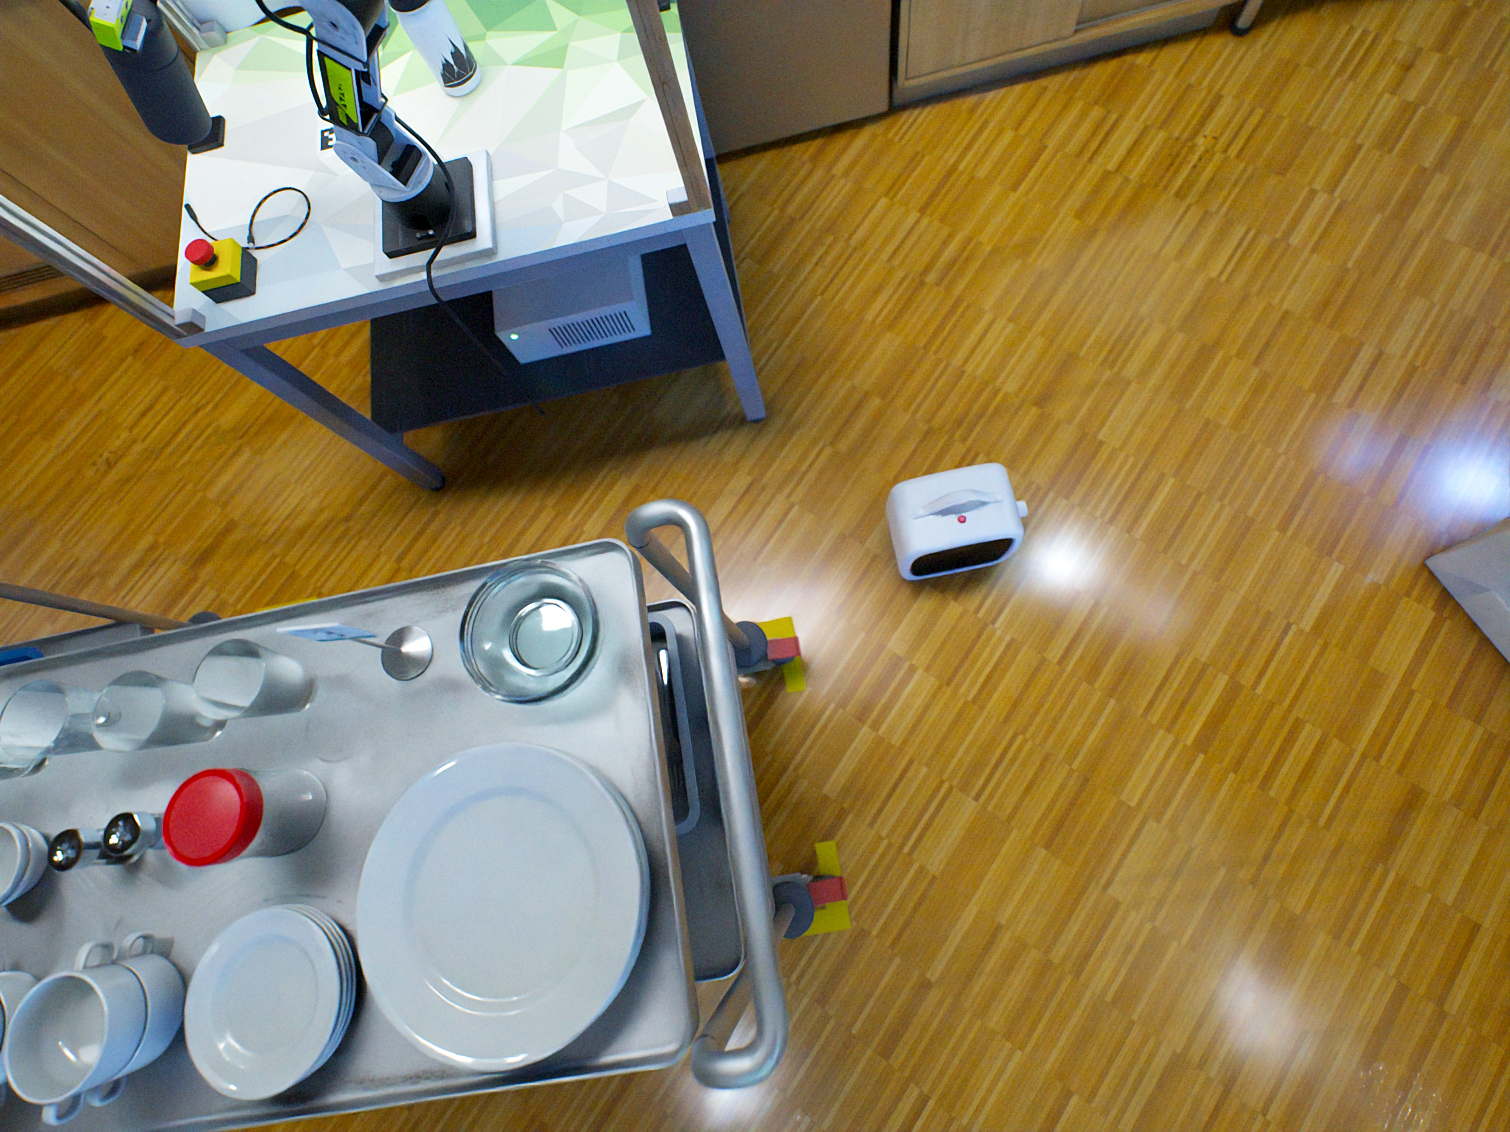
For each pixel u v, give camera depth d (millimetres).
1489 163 1716
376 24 853
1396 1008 1304
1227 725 1467
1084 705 1516
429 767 791
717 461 1787
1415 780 1395
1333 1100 1281
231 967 730
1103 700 1513
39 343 2216
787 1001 1444
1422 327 1632
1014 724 1525
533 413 1899
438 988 687
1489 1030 1277
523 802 729
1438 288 1651
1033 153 1901
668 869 709
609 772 762
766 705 1608
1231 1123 1292
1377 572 1506
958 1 1705
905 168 1945
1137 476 1631
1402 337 1632
